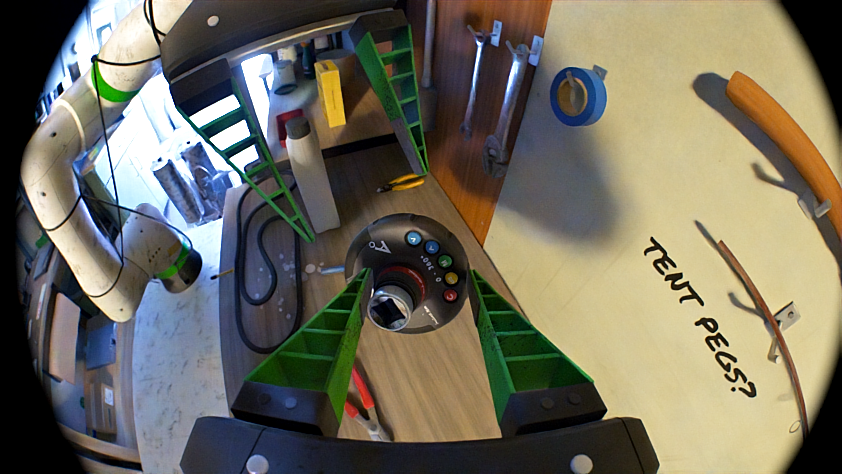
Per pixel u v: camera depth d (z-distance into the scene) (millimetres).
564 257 378
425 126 637
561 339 430
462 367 446
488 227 567
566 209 348
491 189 509
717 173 156
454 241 169
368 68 150
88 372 665
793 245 97
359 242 171
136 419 360
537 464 52
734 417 146
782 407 89
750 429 122
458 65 465
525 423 70
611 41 201
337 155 803
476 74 384
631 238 263
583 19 216
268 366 86
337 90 758
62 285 680
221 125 107
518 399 78
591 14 204
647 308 260
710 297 183
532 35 288
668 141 191
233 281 506
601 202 290
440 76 541
